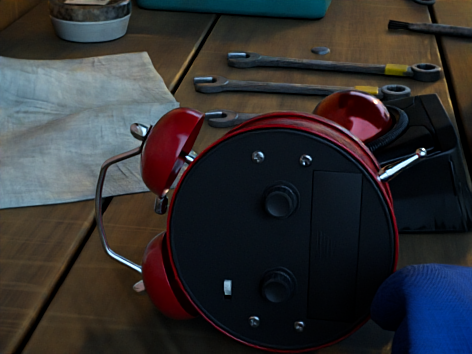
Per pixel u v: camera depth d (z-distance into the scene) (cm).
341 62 72.6
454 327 29.2
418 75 70.3
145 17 87.3
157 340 38.4
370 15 89.0
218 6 88.0
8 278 42.8
